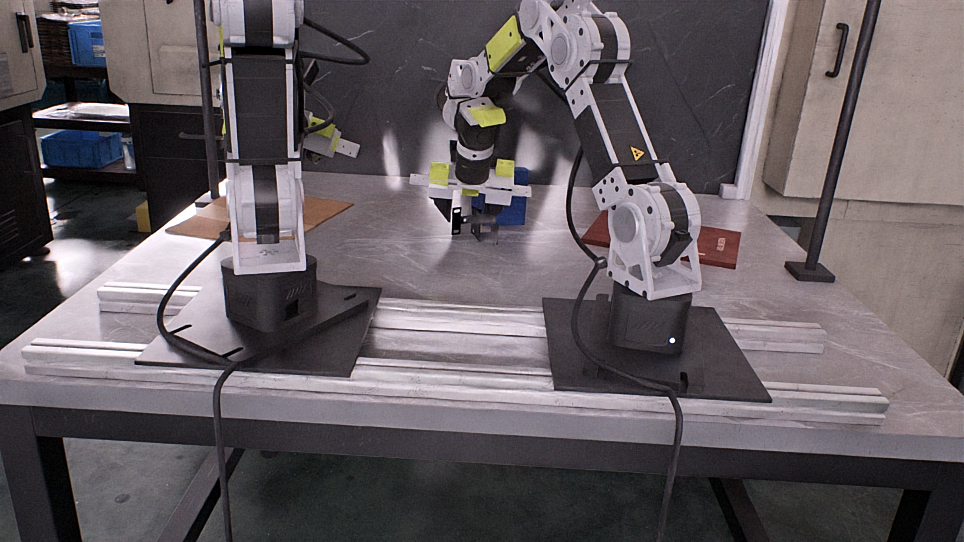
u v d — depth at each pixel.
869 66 1.606
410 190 1.548
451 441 0.819
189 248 1.178
